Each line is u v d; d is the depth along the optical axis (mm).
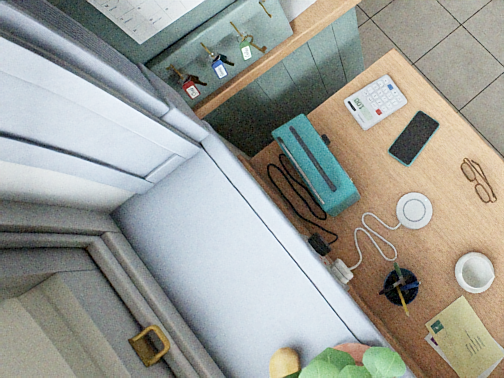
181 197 683
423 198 980
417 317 921
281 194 976
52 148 482
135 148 587
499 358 903
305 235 815
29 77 400
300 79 1093
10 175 491
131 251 645
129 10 590
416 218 967
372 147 1018
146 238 664
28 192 526
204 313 639
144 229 667
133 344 538
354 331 641
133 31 620
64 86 426
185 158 691
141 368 523
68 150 503
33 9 410
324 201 844
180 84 795
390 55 1084
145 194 682
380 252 949
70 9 548
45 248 544
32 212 528
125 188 631
